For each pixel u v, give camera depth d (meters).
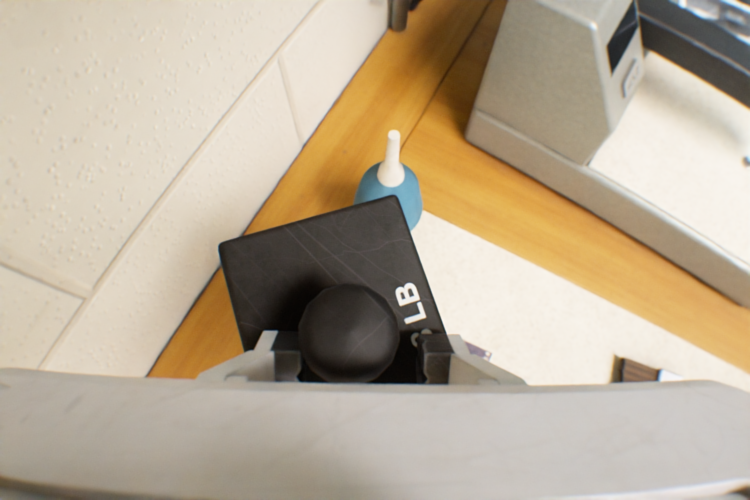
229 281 0.159
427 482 0.074
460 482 0.074
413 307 0.162
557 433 0.086
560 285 0.371
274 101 0.338
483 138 0.392
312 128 0.426
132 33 0.192
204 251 0.349
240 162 0.335
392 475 0.075
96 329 0.267
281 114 0.358
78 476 0.070
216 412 0.090
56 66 0.165
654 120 0.361
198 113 0.263
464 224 0.390
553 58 0.281
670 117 0.363
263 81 0.311
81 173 0.203
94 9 0.168
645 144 0.353
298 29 0.319
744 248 0.321
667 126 0.359
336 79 0.423
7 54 0.144
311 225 0.167
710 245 0.327
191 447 0.080
